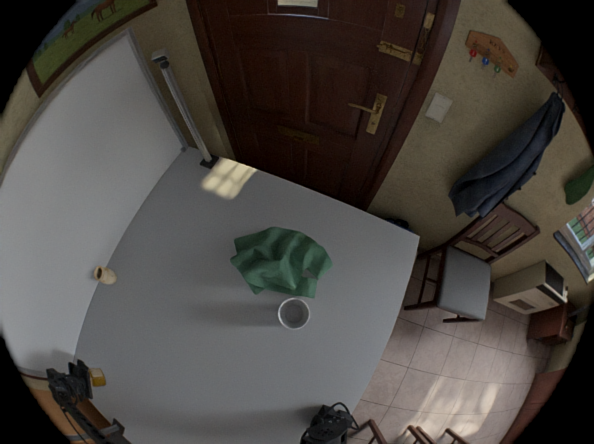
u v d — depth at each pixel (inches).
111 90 16.37
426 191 40.35
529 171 16.83
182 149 32.75
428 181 37.81
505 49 9.86
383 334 21.85
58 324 16.43
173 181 31.01
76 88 11.68
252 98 40.17
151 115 24.23
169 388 19.28
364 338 21.83
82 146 16.19
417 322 53.52
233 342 22.05
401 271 24.69
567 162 12.21
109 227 24.61
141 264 25.79
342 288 24.25
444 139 28.21
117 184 23.71
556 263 26.84
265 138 50.76
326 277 24.83
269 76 33.59
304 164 52.99
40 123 9.13
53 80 10.66
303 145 46.89
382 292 23.82
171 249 26.61
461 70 17.37
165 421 17.08
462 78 18.24
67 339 17.98
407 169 38.29
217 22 24.95
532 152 14.70
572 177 12.43
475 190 26.31
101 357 19.88
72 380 10.84
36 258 12.83
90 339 20.79
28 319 10.40
